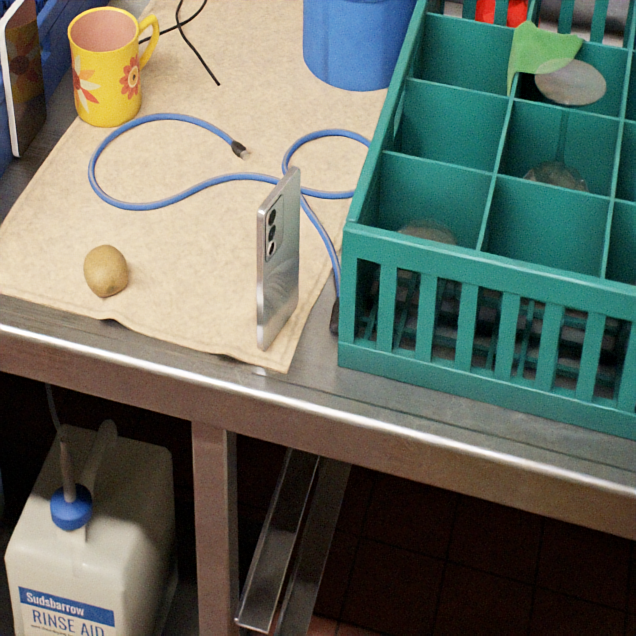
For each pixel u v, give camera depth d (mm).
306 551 2037
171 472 2137
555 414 1365
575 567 2312
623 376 1316
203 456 1494
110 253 1481
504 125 1461
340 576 2298
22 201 1604
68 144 1679
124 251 1542
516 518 2382
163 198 1607
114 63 1649
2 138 1624
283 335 1450
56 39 1741
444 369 1379
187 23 1865
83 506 1973
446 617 2243
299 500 1772
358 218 1340
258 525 2318
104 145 1668
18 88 1624
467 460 1333
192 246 1548
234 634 1670
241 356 1425
